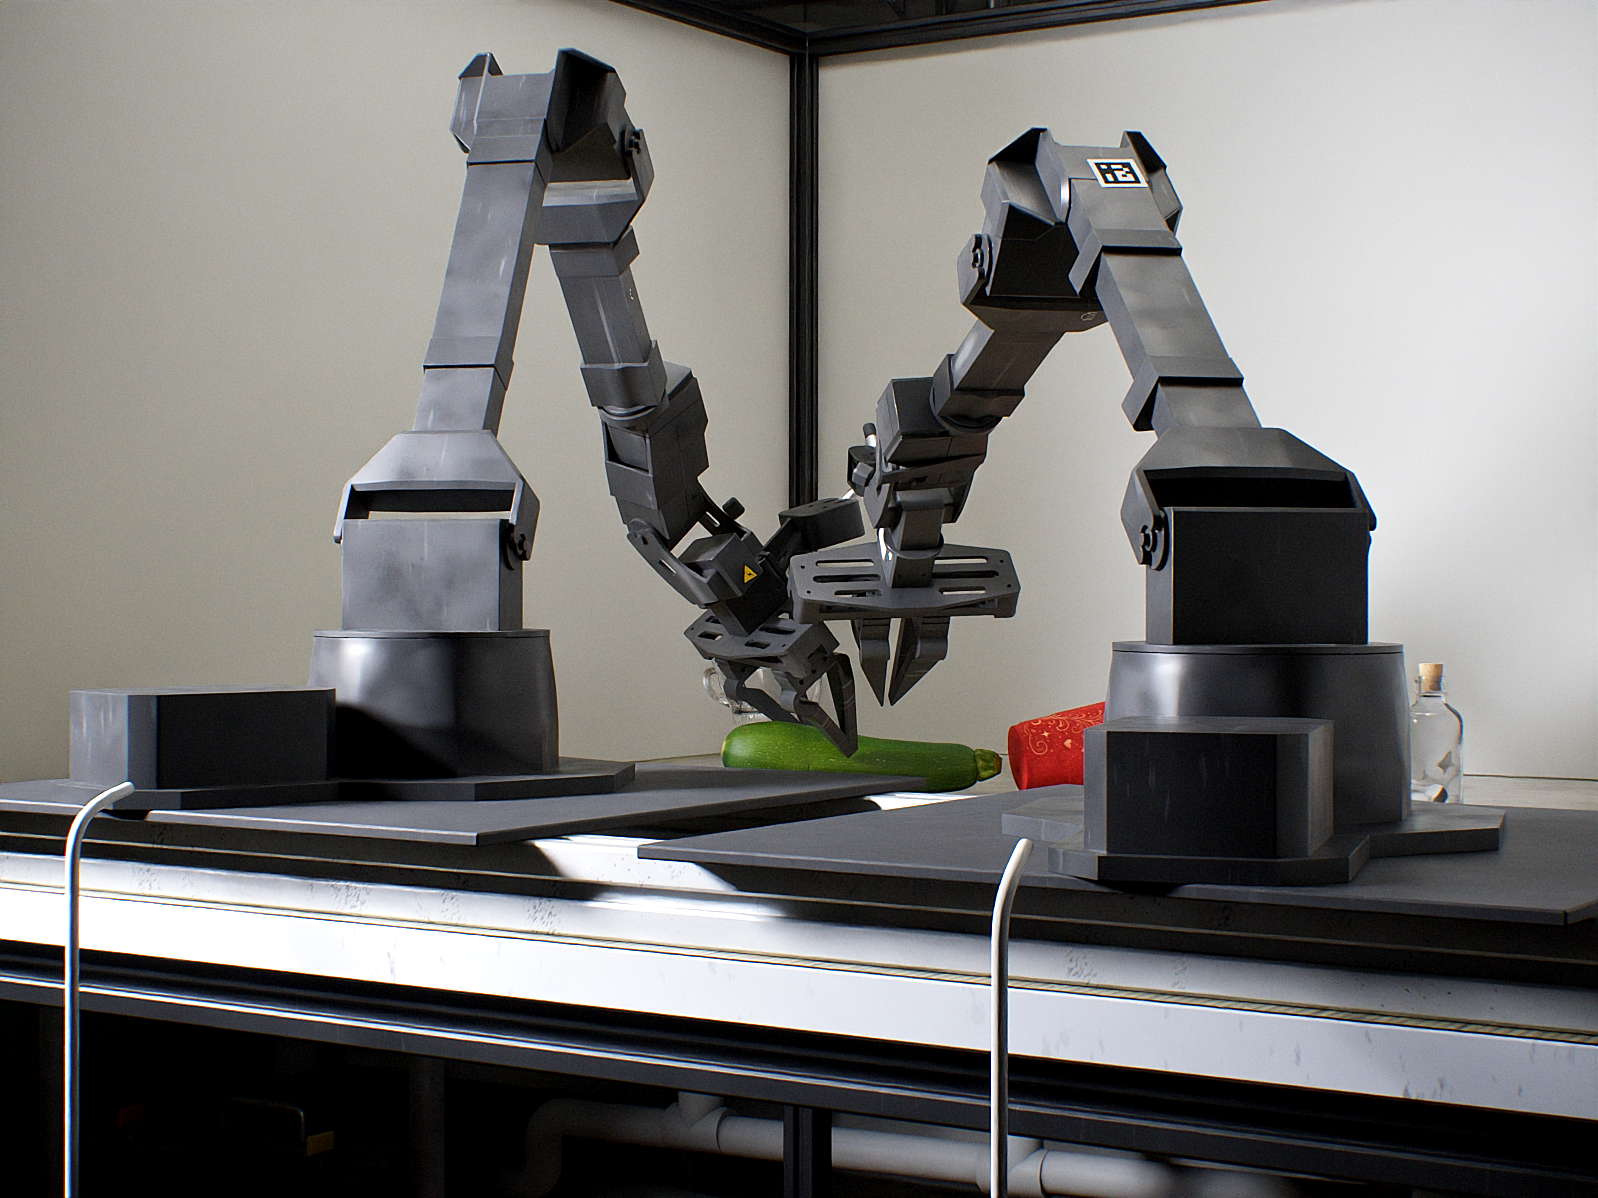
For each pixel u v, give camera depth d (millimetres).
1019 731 1859
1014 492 2291
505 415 2056
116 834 1279
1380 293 2109
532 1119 3292
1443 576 2081
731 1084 1079
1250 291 2170
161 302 1754
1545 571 2037
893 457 1592
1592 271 2017
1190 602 1103
